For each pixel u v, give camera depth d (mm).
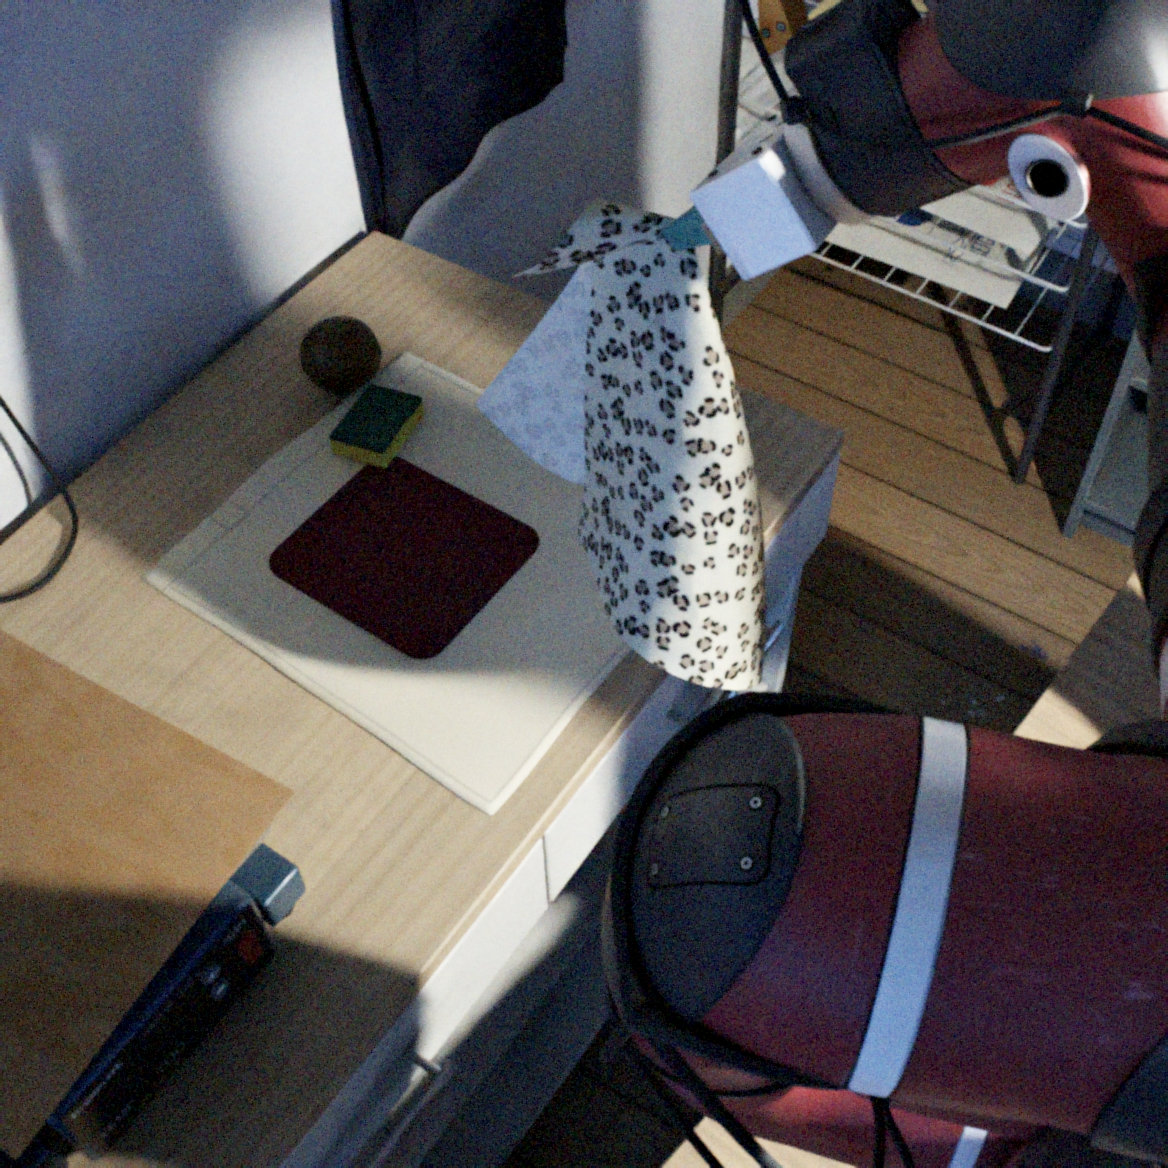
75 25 1061
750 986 336
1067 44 540
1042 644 2117
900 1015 323
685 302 782
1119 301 2481
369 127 1430
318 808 1057
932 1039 324
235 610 1176
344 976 970
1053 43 543
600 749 1094
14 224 1107
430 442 1301
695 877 338
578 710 1113
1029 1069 322
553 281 1969
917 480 2336
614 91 1869
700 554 878
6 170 1072
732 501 863
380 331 1403
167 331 1335
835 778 340
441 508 1244
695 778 357
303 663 1141
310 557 1209
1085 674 1272
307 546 1217
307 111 1362
